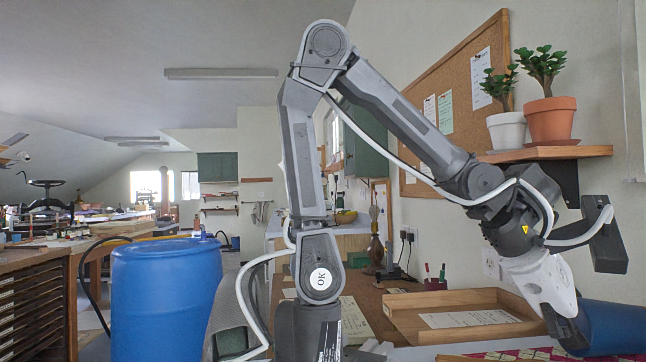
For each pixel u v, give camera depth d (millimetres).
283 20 2942
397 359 578
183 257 1620
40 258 1801
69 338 2095
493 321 829
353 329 1017
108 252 2583
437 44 1351
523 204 504
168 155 11687
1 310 1587
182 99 5275
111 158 10192
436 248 1411
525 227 493
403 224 1782
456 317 862
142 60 3709
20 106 5371
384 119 492
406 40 1669
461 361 538
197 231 11247
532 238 498
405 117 473
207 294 1680
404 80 1710
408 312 909
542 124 682
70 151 8243
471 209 526
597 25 679
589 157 693
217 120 6868
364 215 2525
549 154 636
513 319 838
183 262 1614
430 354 591
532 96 857
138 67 3906
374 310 1228
